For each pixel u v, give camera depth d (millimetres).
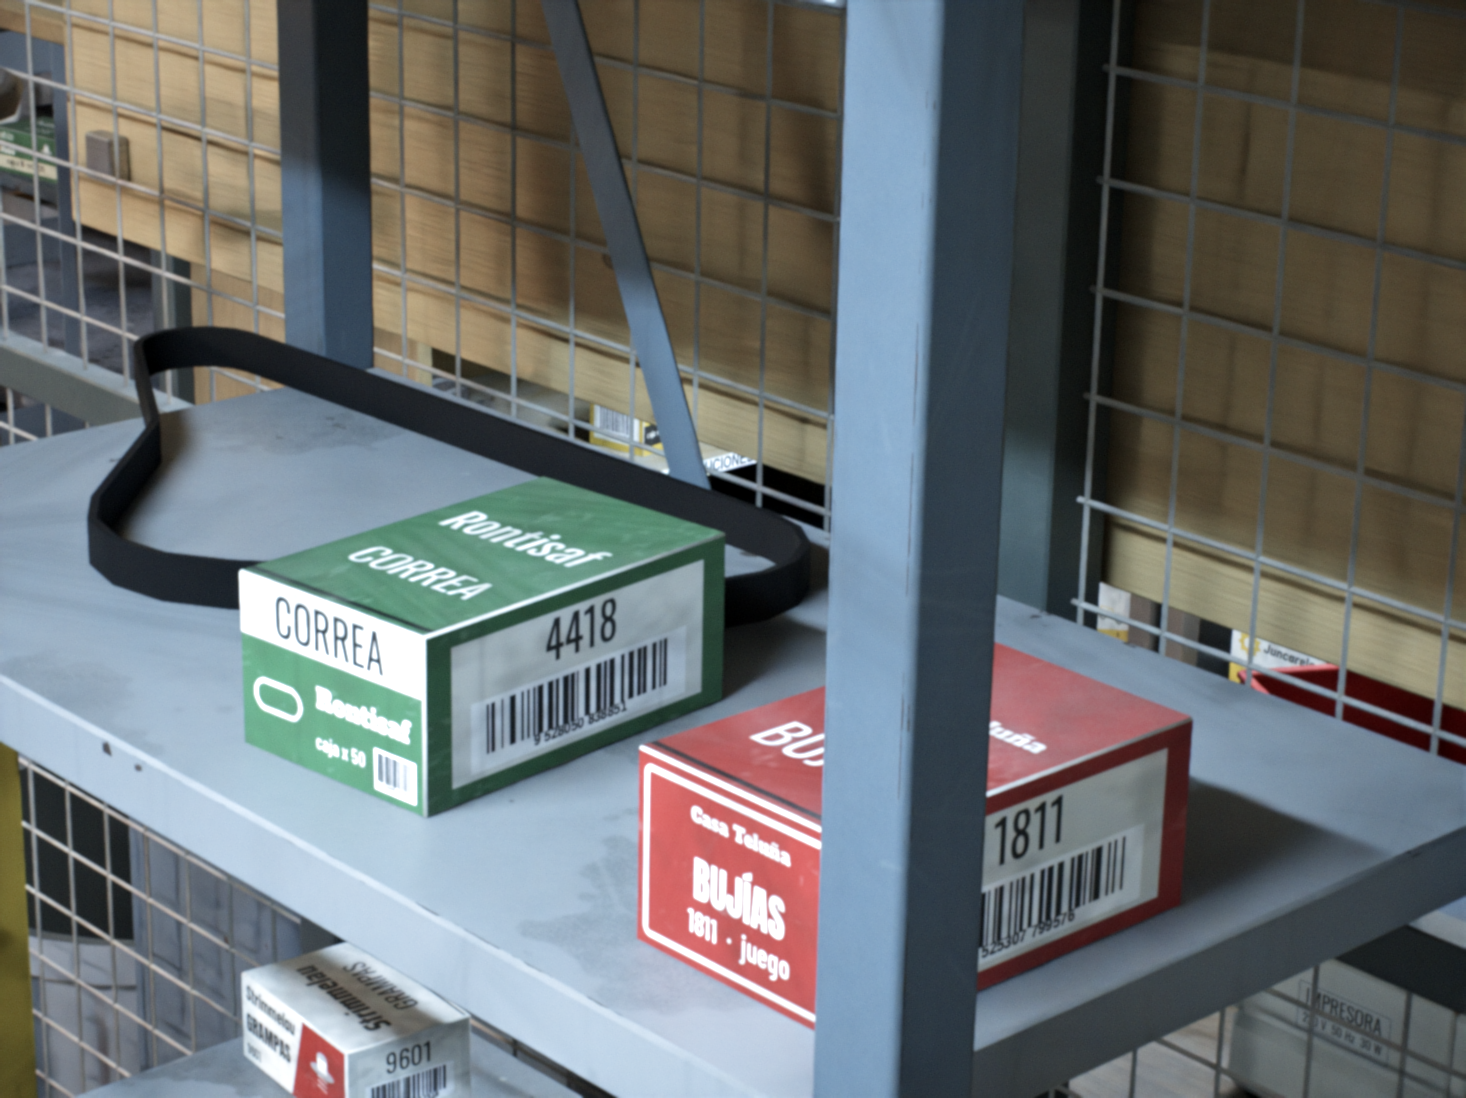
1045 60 1427
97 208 2139
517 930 1083
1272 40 1393
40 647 1318
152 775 1213
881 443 881
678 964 1062
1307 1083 1466
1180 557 1495
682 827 1046
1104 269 1466
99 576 1399
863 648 904
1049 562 1493
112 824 2874
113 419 2101
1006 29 851
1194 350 1462
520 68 1779
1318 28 1374
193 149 2038
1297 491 1435
